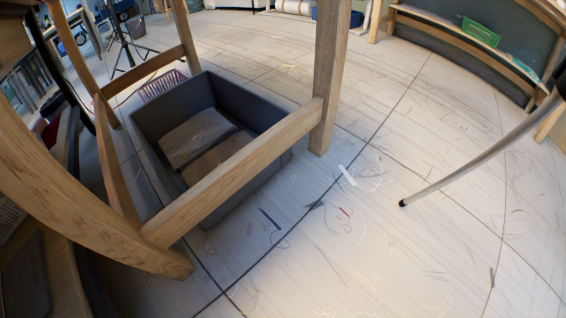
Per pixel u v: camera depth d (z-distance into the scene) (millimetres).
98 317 165
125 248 215
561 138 461
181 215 296
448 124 671
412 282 346
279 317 336
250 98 564
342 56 373
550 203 324
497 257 311
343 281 376
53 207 115
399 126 671
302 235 454
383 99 782
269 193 533
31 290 128
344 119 706
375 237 432
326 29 325
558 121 463
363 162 578
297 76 920
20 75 2069
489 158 181
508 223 362
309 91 831
